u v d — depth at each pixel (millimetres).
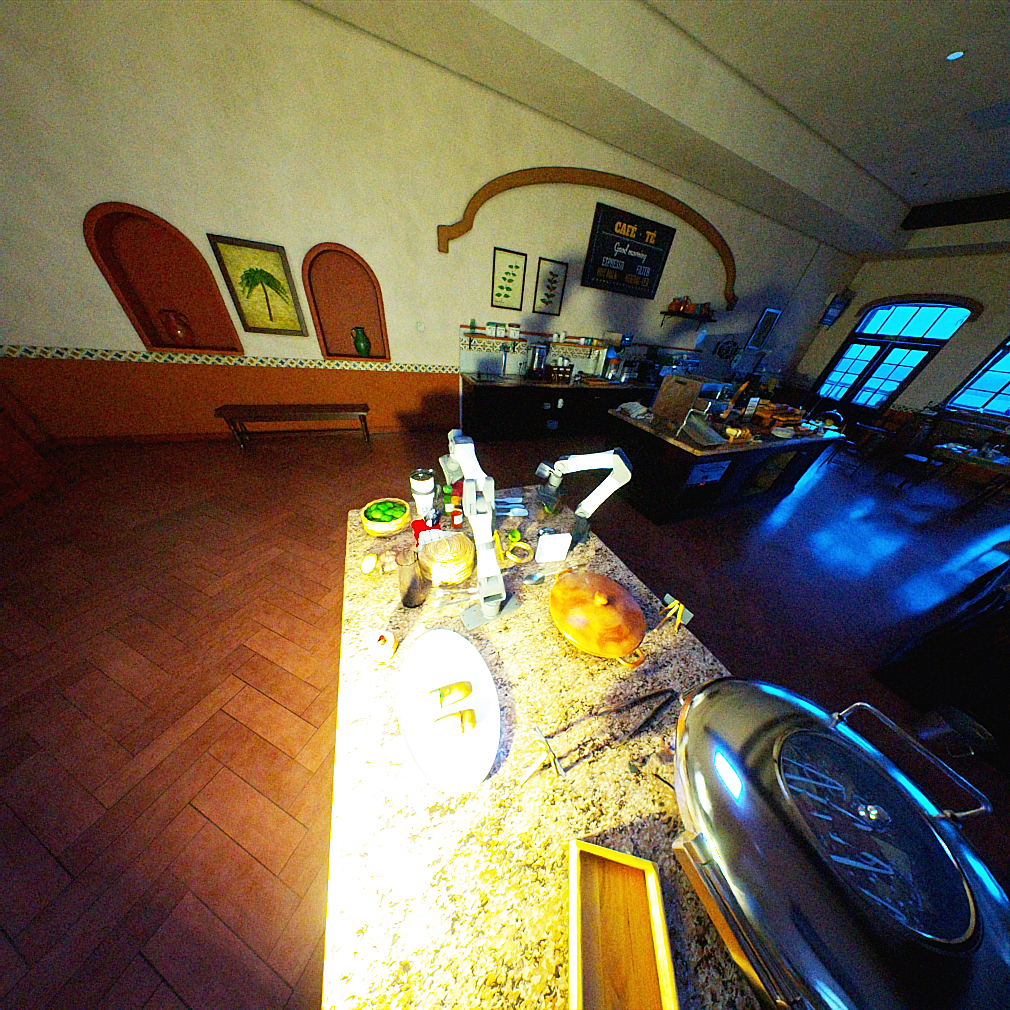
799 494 4143
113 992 811
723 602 2272
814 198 4040
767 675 1808
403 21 2250
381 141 2743
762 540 3058
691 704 524
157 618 1686
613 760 648
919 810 392
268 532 2360
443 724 642
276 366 3391
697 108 2915
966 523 3953
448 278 3562
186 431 3411
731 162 3472
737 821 383
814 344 7248
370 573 1007
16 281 2408
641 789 612
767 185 3865
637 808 587
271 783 1183
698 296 5158
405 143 2808
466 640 824
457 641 822
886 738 1581
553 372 4495
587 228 3847
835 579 2657
